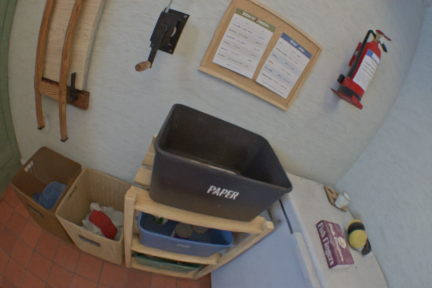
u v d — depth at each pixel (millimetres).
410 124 515
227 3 422
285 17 449
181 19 438
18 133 555
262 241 626
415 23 328
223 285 714
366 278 315
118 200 817
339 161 836
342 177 923
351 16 417
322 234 443
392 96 616
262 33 472
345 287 279
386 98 623
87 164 721
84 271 547
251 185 390
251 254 649
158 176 362
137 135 657
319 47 491
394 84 574
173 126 593
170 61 516
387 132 671
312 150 769
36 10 256
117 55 477
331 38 481
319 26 459
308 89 599
